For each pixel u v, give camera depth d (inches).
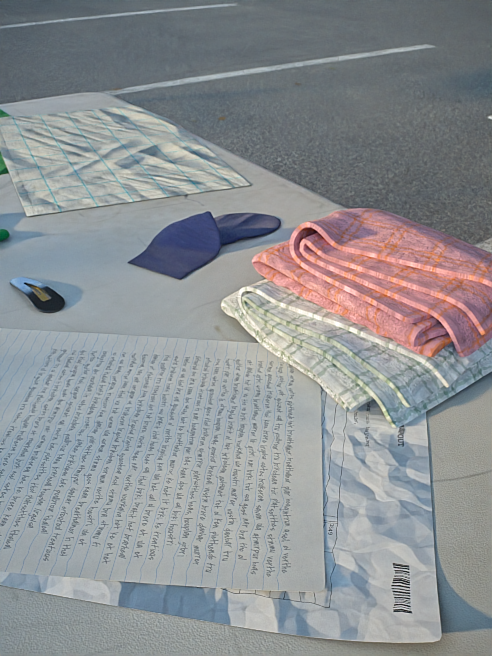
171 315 24.56
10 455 18.31
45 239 29.59
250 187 35.15
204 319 24.38
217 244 28.68
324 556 15.78
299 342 21.64
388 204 110.71
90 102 48.51
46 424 19.41
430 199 112.99
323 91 172.44
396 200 112.23
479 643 13.97
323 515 16.84
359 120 151.12
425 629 13.91
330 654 13.74
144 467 18.06
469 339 21.16
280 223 31.36
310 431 19.40
